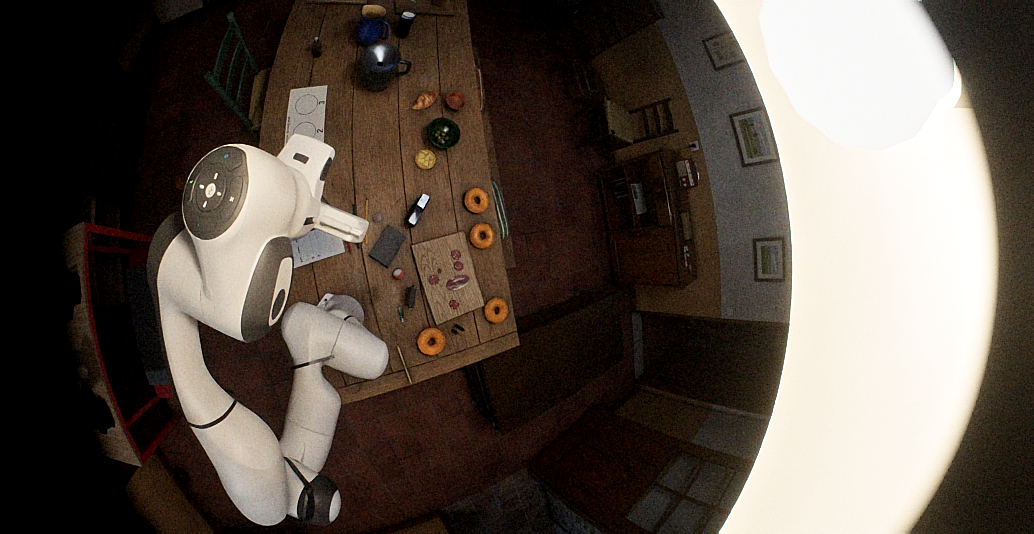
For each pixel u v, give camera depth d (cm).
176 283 9.1
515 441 197.2
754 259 169.6
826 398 6.4
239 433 13.5
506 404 144.0
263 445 15.6
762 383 196.7
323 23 60.4
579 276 241.1
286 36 52.0
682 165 191.3
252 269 14.1
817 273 11.3
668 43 178.6
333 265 73.0
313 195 23.5
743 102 146.6
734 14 10.4
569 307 211.2
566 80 238.9
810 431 6.0
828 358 7.8
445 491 157.5
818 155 10.6
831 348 7.9
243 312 13.5
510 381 146.2
